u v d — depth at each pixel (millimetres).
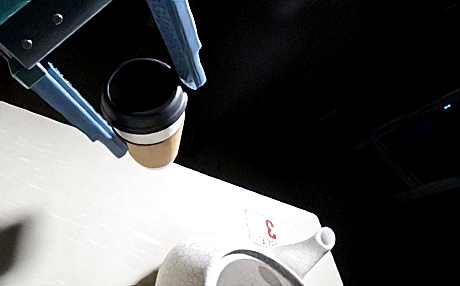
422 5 508
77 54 1578
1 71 1360
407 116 1114
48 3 82
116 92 171
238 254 180
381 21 545
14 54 85
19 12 80
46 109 1215
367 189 1160
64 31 90
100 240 236
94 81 1417
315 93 752
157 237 245
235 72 765
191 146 982
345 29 570
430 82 656
